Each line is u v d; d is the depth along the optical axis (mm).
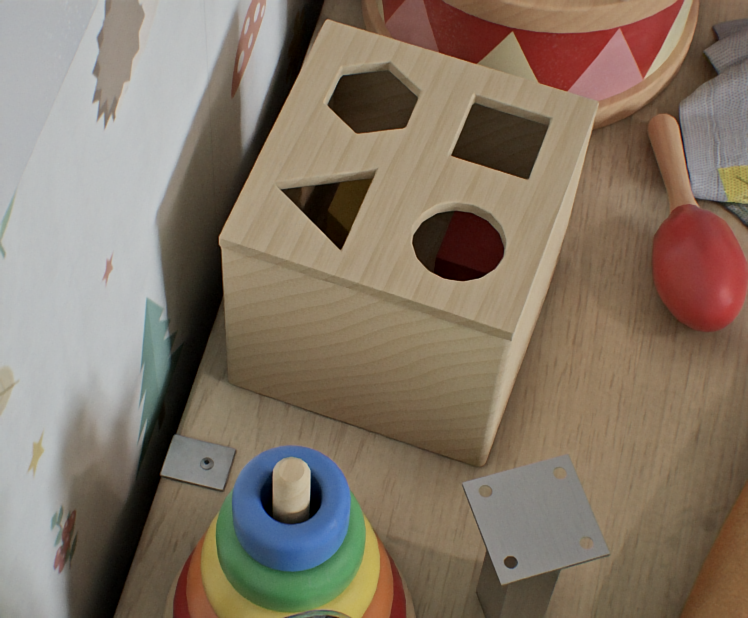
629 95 979
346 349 820
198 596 758
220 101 875
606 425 889
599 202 964
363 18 1023
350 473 868
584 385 901
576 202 963
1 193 520
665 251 904
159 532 846
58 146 610
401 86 858
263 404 887
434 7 936
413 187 796
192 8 766
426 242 934
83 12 561
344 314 794
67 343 685
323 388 860
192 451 868
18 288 602
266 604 713
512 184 799
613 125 993
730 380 907
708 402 899
